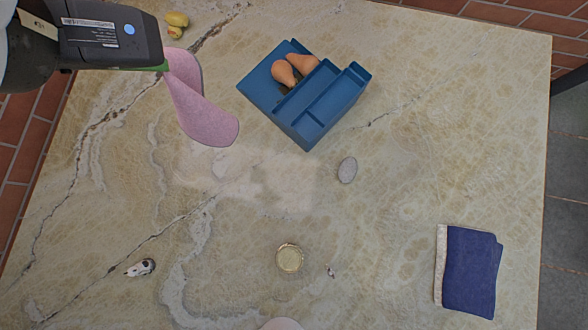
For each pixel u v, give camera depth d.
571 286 1.598
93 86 0.817
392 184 0.775
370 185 0.774
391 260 0.740
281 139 0.794
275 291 0.724
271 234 0.749
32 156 0.836
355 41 0.850
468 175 0.781
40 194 0.762
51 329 0.704
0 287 0.720
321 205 0.763
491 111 0.814
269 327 0.681
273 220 0.755
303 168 0.780
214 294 0.721
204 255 0.738
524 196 0.772
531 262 0.742
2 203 0.779
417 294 0.726
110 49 0.142
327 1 0.873
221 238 0.746
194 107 0.365
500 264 0.740
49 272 0.727
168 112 0.806
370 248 0.745
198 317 0.712
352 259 0.739
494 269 0.718
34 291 0.719
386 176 0.779
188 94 0.343
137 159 0.781
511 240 0.751
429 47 0.848
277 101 0.806
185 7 0.865
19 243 0.739
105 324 0.707
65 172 0.773
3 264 0.818
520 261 0.742
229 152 0.787
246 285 0.726
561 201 1.682
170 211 0.757
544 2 0.842
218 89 0.819
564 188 1.696
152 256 0.736
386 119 0.807
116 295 0.719
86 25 0.134
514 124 0.808
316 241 0.747
